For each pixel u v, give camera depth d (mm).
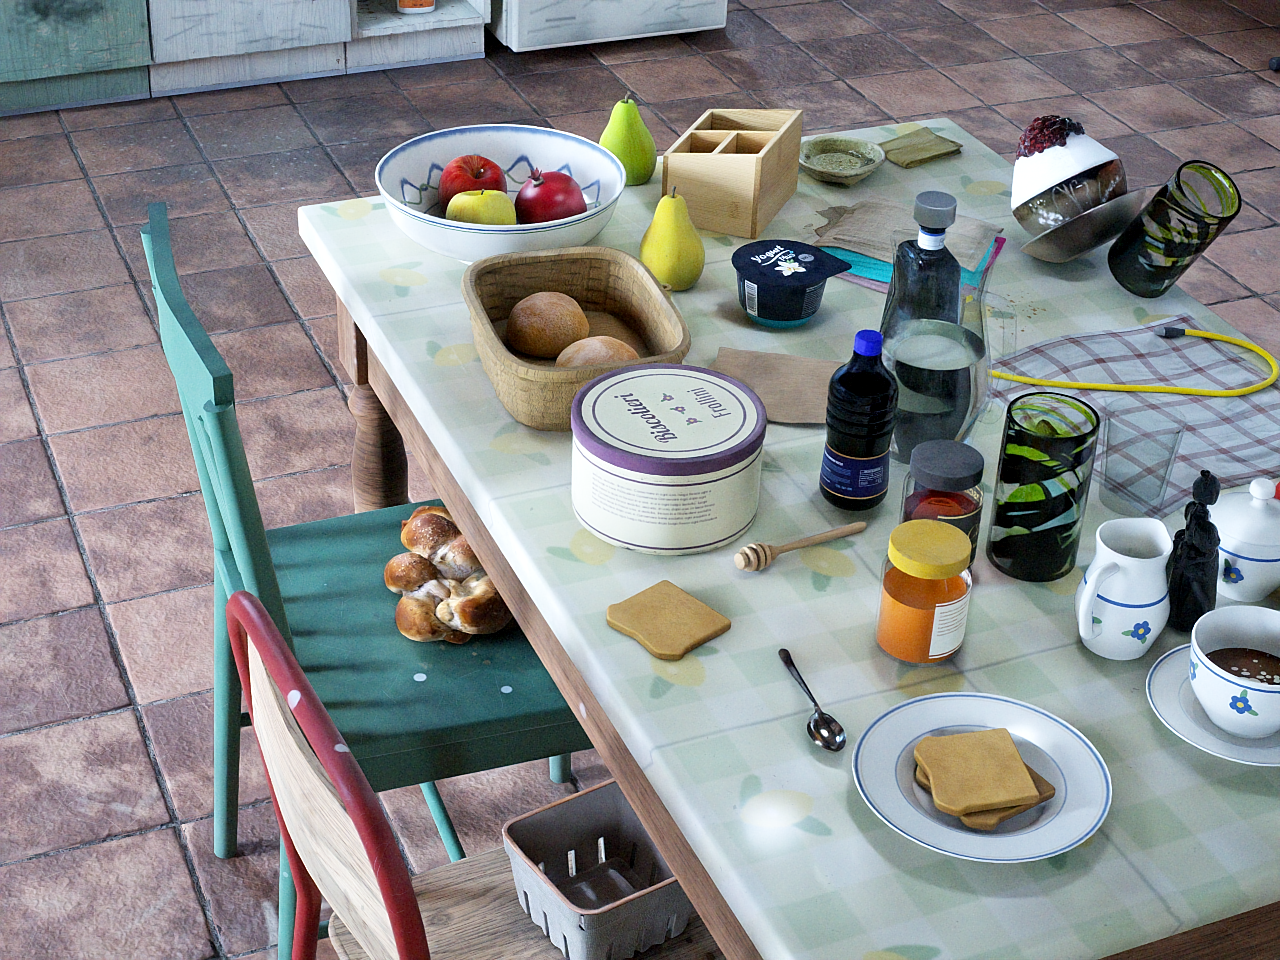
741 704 1594
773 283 2072
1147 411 2001
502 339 2065
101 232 3995
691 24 4917
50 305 3734
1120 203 2178
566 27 4790
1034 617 1705
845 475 1807
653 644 1642
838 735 1559
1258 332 3815
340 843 1472
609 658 1638
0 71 4348
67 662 2849
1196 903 1433
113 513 3167
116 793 2624
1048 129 2213
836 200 2392
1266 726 1543
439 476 2139
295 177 4242
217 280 3839
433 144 2303
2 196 4119
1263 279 4005
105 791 2627
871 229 2287
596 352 1944
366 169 4288
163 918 2440
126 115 4490
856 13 5220
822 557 1769
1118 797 1516
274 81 4675
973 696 1580
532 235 2119
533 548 1765
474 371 2020
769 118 2372
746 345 2086
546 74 4777
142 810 2599
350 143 4408
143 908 2452
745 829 1473
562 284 2107
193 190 4172
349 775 1405
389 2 4811
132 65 4458
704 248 2271
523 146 2331
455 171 2231
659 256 2150
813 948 1376
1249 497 1725
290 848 1795
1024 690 1622
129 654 2870
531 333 2020
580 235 2157
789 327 2118
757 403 1796
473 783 2668
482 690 2102
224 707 2409
